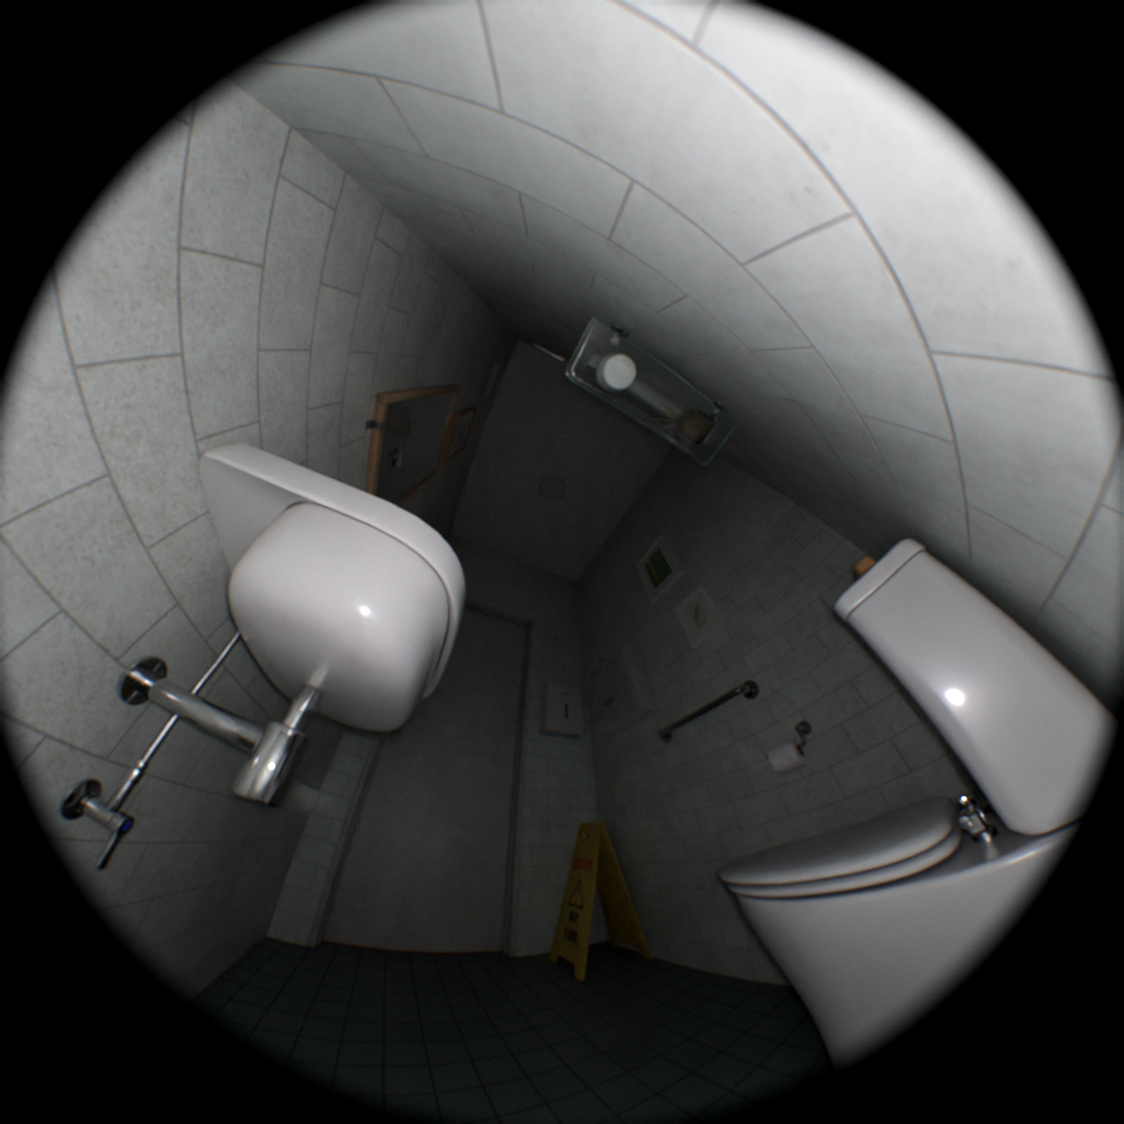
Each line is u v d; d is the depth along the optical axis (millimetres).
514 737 1577
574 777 1466
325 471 463
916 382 103
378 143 110
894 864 143
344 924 550
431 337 619
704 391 505
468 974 501
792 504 1006
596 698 1610
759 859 331
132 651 148
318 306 259
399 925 636
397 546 283
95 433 83
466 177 149
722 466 1515
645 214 131
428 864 876
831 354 151
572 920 732
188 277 99
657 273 202
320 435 404
